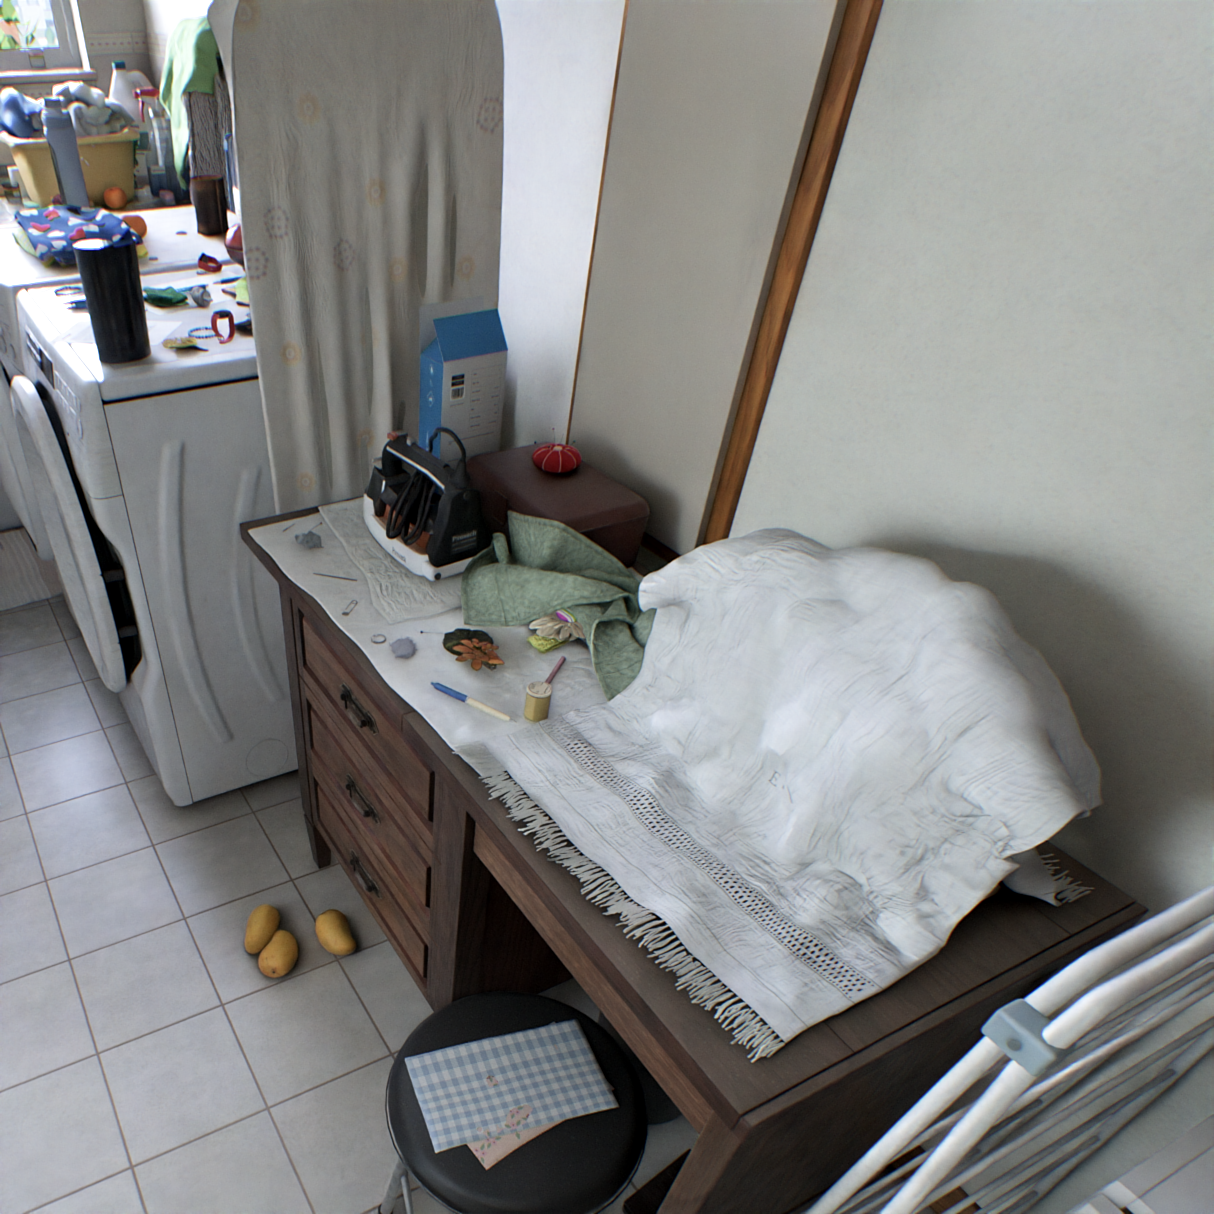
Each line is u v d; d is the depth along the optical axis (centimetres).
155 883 194.8
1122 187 80.4
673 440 134.8
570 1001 171.6
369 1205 143.6
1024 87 84.5
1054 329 88.5
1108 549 90.4
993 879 78.6
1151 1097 101.4
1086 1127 93.2
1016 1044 53.0
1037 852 89.4
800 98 100.4
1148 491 85.8
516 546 138.2
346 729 143.2
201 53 231.3
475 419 149.5
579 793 101.2
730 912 88.1
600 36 126.8
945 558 105.9
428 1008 170.8
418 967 150.7
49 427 160.2
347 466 162.8
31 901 191.3
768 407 121.4
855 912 87.0
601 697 115.0
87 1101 157.2
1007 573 100.0
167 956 180.3
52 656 259.9
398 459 140.3
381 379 155.4
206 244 210.7
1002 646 76.5
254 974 176.9
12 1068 162.1
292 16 120.5
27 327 174.8
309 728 163.6
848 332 107.6
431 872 128.9
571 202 142.4
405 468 169.2
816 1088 75.0
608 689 115.4
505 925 133.4
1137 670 91.6
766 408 121.8
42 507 207.6
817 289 109.4
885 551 84.4
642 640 121.1
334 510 154.4
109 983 175.6
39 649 262.7
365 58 127.0
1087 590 93.3
